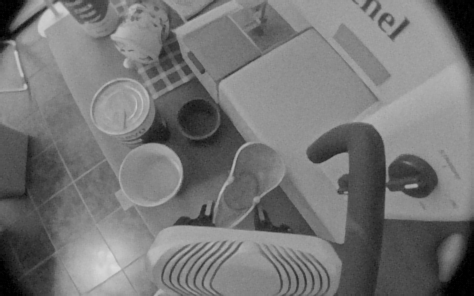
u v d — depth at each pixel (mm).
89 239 1016
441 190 134
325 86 315
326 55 328
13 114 1142
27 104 1159
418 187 131
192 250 92
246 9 339
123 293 968
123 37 309
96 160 1105
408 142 140
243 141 369
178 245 92
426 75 117
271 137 294
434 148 124
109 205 1058
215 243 96
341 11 142
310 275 89
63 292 948
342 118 305
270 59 321
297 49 327
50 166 1086
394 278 327
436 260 335
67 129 1136
